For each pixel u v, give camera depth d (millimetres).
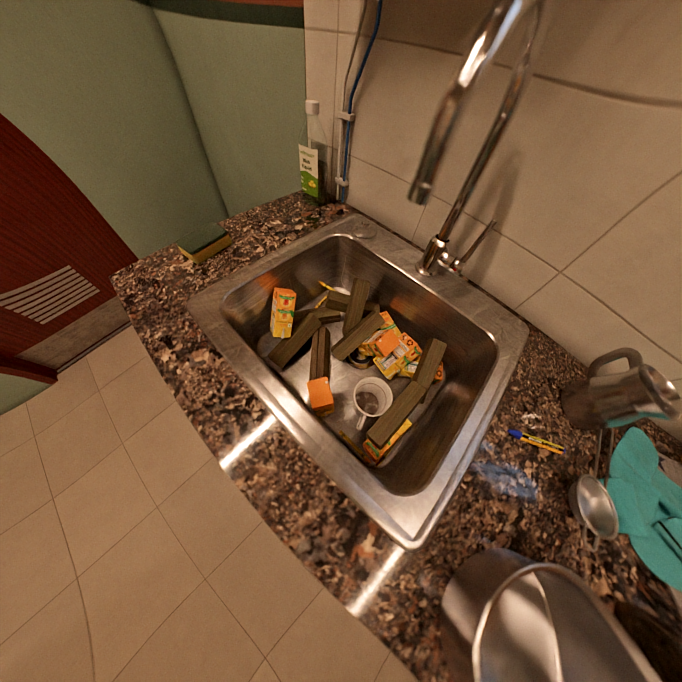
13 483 744
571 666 165
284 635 647
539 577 201
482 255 407
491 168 305
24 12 463
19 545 663
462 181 347
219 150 827
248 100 539
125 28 534
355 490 240
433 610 187
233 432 259
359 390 448
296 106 461
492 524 236
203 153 918
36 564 645
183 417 1013
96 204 729
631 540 230
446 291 430
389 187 449
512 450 286
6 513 700
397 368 464
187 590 675
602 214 242
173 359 295
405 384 500
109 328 1139
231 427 262
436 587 199
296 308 557
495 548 216
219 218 1208
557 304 359
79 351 1059
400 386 496
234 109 601
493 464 274
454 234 420
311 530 218
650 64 164
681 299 228
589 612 156
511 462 277
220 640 614
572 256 299
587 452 293
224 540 789
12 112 501
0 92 484
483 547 222
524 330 403
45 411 899
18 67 482
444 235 369
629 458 289
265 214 498
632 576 212
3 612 599
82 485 782
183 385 279
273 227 474
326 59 341
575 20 172
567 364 378
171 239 1074
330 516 227
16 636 582
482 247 397
